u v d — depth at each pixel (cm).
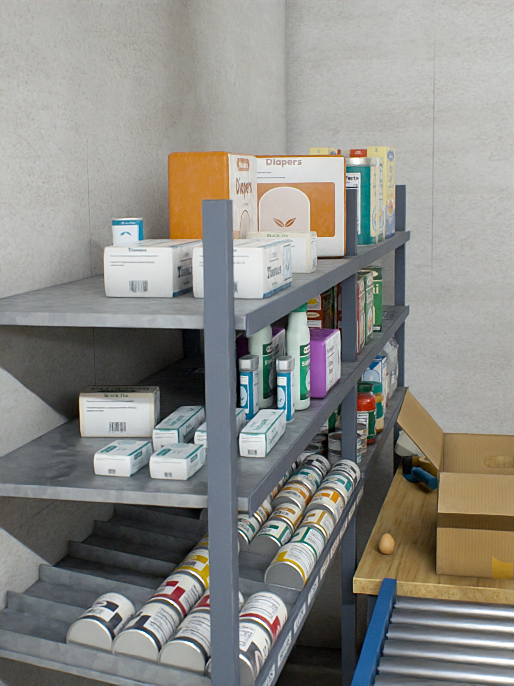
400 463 359.4
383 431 315.2
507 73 371.7
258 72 347.9
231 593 151.2
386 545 270.7
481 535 254.7
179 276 175.0
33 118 187.1
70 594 187.7
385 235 328.1
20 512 185.6
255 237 215.2
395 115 382.7
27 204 185.6
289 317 208.8
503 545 253.9
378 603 240.4
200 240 187.9
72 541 203.7
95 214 215.7
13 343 181.6
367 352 277.6
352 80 384.4
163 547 213.3
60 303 166.5
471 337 387.9
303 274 211.2
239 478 162.3
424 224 385.9
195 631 163.3
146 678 161.0
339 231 249.6
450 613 242.2
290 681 390.5
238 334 262.1
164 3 254.5
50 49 193.2
